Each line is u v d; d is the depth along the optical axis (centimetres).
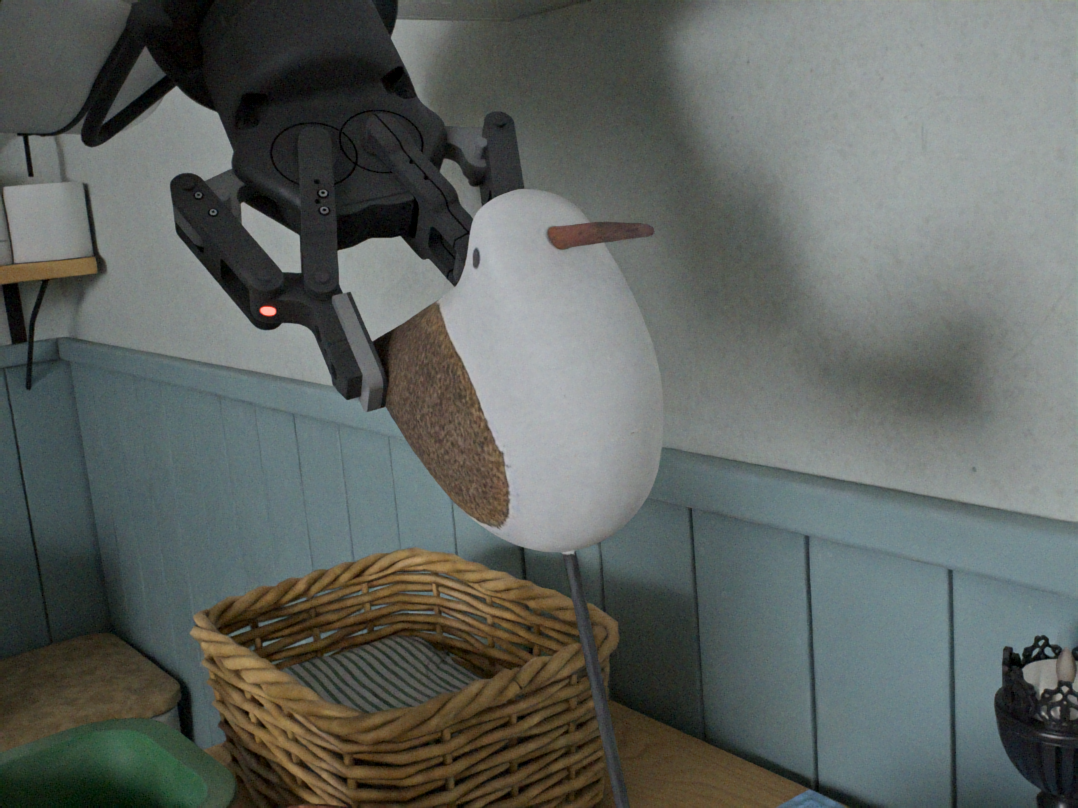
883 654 63.9
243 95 43.6
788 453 68.0
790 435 67.6
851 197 61.4
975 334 57.1
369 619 81.1
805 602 67.8
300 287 41.1
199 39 45.9
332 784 59.8
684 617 76.2
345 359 40.0
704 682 75.8
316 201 42.1
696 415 73.4
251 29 43.7
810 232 63.9
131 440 158.8
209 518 140.8
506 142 45.8
